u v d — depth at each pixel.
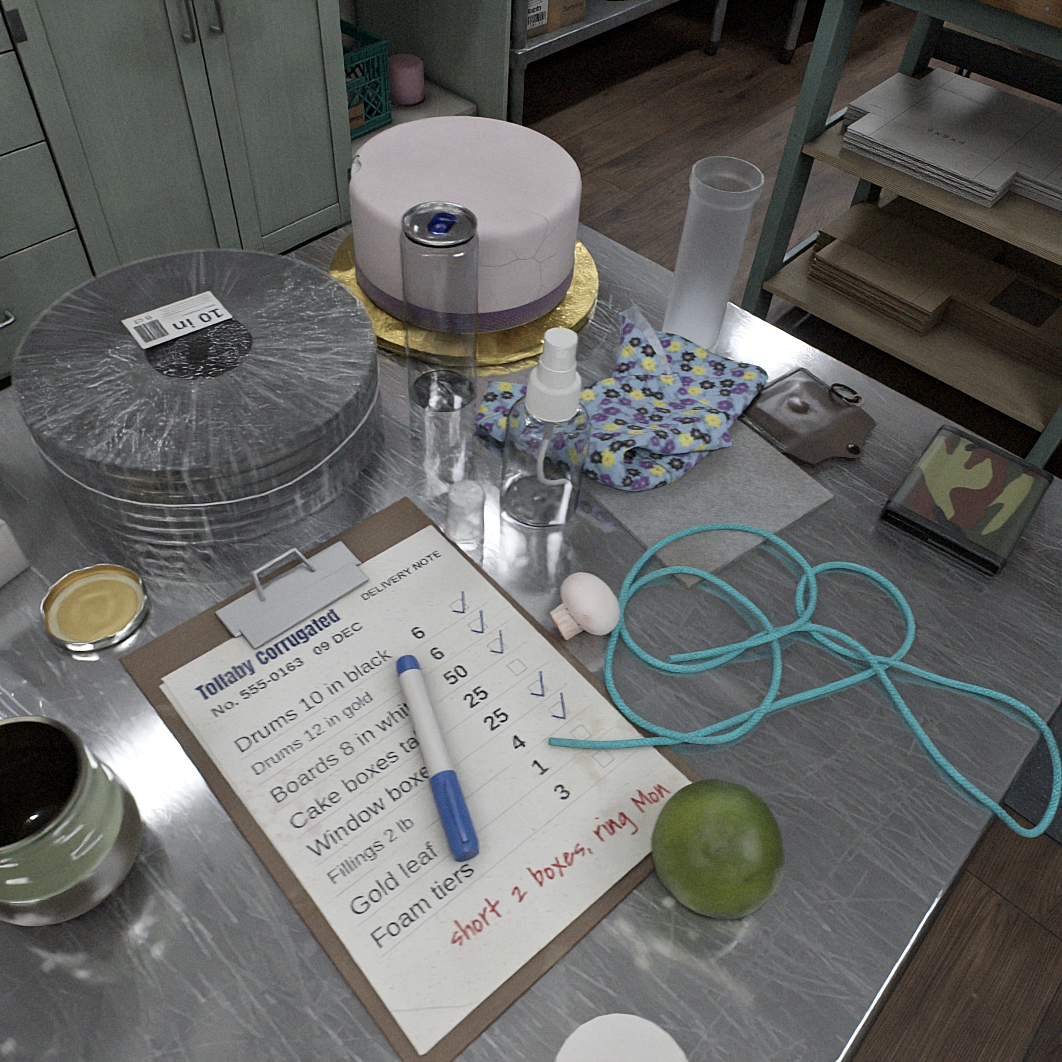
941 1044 1.303
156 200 1.945
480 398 0.779
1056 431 1.914
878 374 2.265
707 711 0.597
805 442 0.754
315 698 0.582
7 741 0.463
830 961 0.501
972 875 1.464
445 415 0.763
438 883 0.512
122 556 0.650
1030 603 0.670
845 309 2.159
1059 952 1.395
